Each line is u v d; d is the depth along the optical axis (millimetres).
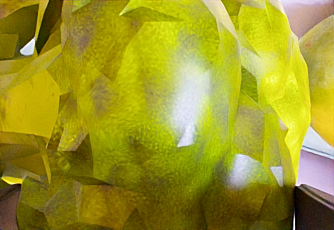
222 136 107
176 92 96
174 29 96
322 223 110
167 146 96
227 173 113
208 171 108
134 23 95
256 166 115
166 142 96
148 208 101
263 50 129
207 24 101
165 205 102
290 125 139
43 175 161
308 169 656
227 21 107
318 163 679
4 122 142
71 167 100
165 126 96
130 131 95
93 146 94
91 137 94
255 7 131
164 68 95
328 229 107
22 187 106
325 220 108
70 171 101
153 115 95
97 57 96
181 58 96
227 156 112
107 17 96
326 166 684
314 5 446
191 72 97
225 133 108
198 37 99
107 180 99
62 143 98
